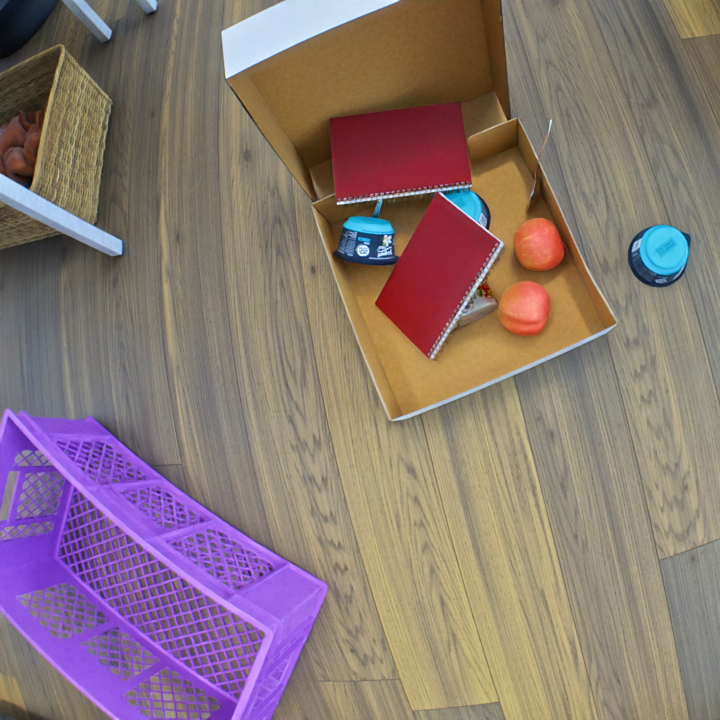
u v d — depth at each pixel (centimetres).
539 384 89.1
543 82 105.7
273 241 98.0
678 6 110.9
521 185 99.3
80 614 73.1
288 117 86.5
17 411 87.5
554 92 105.0
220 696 68.0
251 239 98.3
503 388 89.1
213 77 110.0
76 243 99.5
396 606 77.5
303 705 69.9
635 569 78.3
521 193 98.9
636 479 83.4
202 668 71.0
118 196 102.4
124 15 119.1
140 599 75.7
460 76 95.9
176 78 110.8
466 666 73.4
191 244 98.4
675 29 109.0
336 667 73.1
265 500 83.6
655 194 98.2
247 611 57.5
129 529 58.7
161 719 53.0
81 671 51.8
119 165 104.8
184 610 75.6
